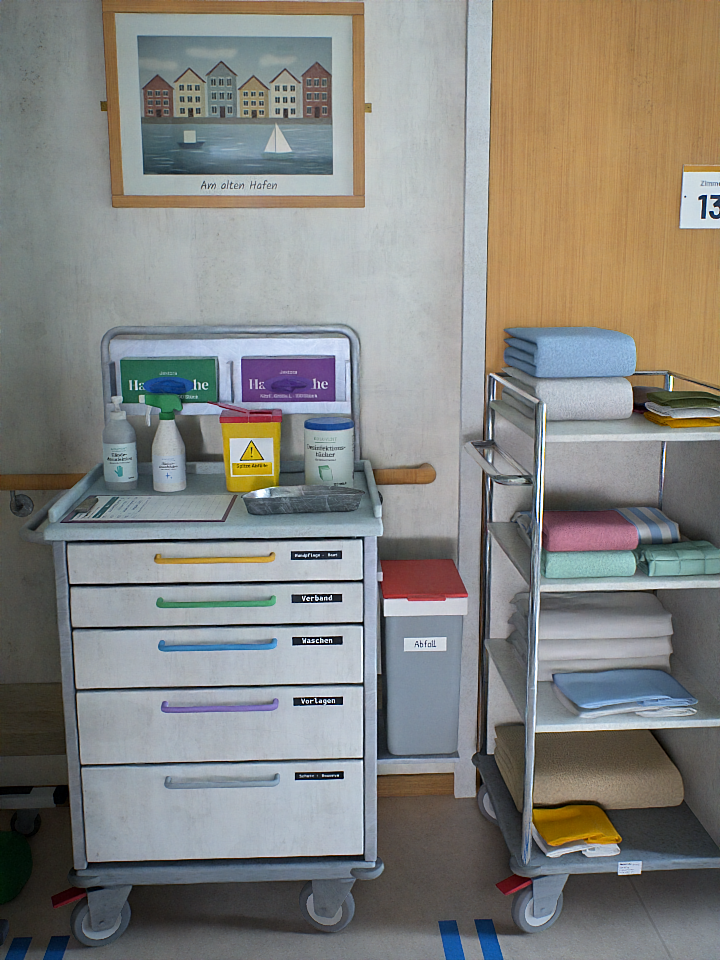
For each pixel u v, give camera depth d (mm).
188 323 2554
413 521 2692
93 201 2481
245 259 2530
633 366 2135
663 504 2553
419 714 2249
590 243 2551
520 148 2494
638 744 2515
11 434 2584
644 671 2296
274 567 2033
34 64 2411
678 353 2621
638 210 2541
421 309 2581
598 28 2448
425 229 2541
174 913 2333
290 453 2636
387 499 2676
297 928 2280
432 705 2245
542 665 2337
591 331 2221
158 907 2355
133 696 2075
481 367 2587
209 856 2155
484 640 2606
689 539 2388
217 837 2147
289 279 2546
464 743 2795
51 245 2497
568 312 2583
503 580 2583
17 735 2726
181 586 2036
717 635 2239
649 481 2557
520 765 2416
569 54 2457
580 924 2291
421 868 2502
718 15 2458
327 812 2147
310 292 2556
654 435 2015
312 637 2066
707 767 2306
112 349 2402
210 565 2026
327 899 2234
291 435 2626
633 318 2595
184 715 2088
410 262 2555
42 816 2739
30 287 2514
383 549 2703
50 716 2723
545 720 2149
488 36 2427
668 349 2617
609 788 2368
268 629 2059
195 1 2387
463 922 2299
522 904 2220
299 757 2118
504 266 2550
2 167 2453
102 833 2133
